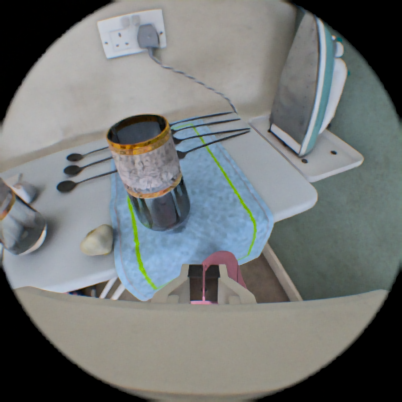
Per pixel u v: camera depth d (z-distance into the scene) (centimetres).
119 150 15.7
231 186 32.3
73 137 49.0
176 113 55.0
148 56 41.8
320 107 33.2
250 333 6.1
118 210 29.0
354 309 6.6
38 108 40.2
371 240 44.3
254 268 108.9
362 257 48.2
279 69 54.9
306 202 29.8
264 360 5.0
